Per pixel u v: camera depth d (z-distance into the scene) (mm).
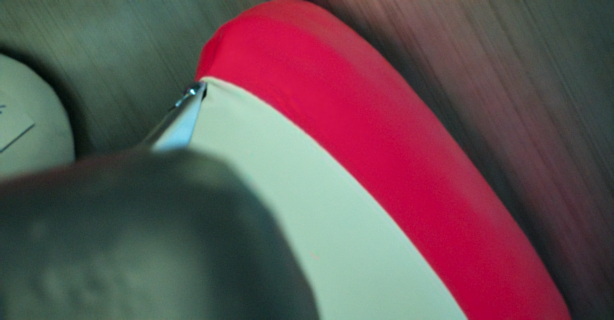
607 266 279
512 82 268
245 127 228
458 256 243
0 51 311
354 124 240
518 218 281
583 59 260
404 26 271
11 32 307
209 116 225
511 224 264
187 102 224
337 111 239
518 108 270
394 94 254
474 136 276
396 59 275
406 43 272
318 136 235
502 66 267
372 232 230
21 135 288
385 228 233
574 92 264
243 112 230
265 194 220
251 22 246
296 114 235
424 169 247
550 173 274
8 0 303
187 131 217
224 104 230
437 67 272
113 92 304
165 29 292
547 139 271
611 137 265
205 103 227
